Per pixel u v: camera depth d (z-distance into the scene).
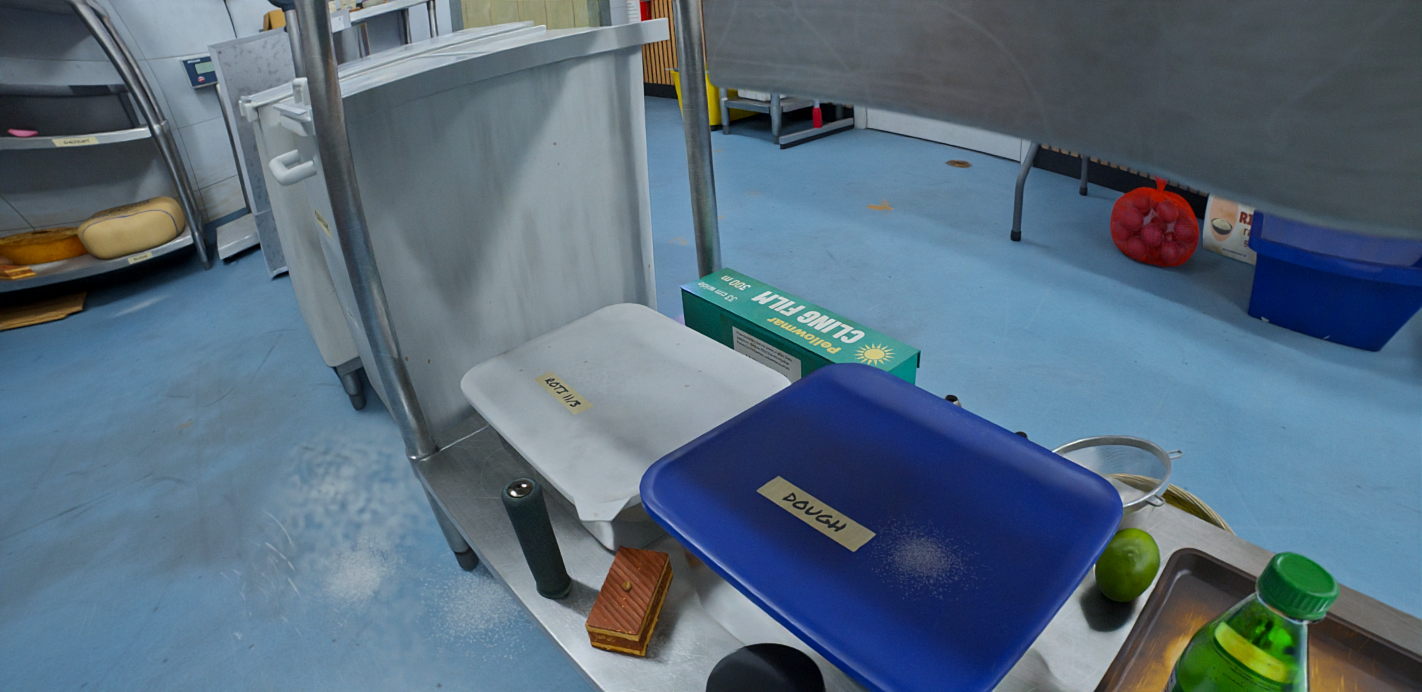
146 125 2.140
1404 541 0.796
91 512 1.054
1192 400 1.148
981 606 0.420
